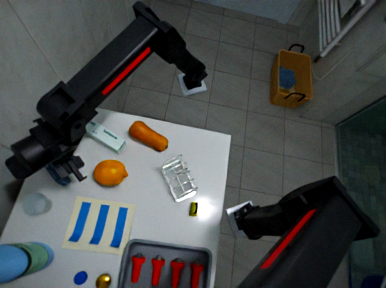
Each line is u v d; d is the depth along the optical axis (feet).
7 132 2.204
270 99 6.307
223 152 2.714
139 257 2.151
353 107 5.526
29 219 2.237
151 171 2.536
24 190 2.315
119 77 1.465
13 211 2.243
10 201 2.442
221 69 6.514
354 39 4.689
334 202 1.030
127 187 2.449
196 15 7.054
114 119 2.679
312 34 6.475
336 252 0.893
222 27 7.026
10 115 2.199
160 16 6.865
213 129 5.873
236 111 6.128
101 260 2.200
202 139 2.735
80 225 2.265
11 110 2.199
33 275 2.095
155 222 2.370
